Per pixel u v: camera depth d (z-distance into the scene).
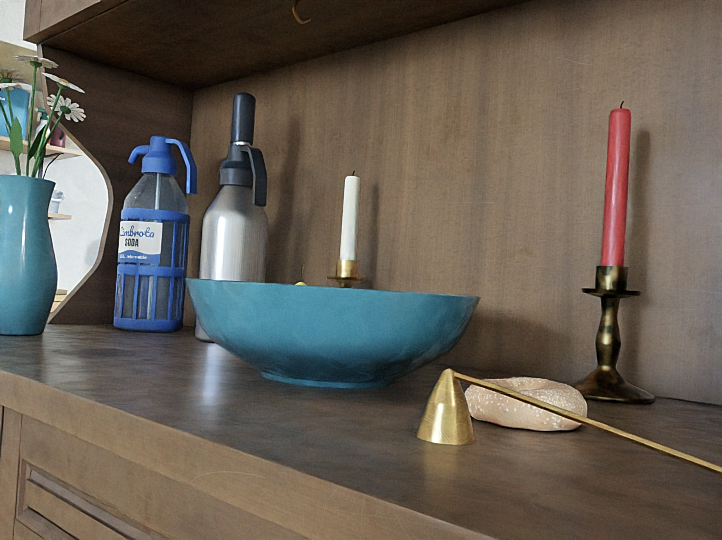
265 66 1.067
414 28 0.875
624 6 0.696
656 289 0.658
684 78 0.652
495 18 0.801
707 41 0.640
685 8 0.655
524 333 0.751
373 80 0.929
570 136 0.728
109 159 1.114
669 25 0.664
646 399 0.595
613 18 0.703
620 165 0.627
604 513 0.277
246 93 0.940
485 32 0.810
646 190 0.670
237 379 0.587
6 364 0.590
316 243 0.986
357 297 0.507
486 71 0.805
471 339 0.797
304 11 0.843
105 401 0.449
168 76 1.153
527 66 0.768
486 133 0.800
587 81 0.719
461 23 0.834
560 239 0.729
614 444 0.414
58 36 0.989
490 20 0.806
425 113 0.864
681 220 0.646
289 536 0.343
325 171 0.982
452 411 0.391
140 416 0.412
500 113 0.789
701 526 0.268
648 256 0.665
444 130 0.842
